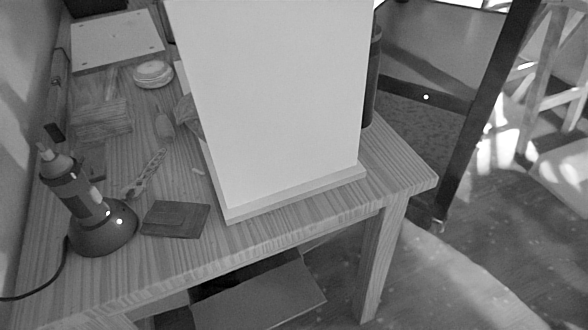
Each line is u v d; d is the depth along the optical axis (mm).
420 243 1431
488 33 1265
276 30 435
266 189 626
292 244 723
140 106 884
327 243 1449
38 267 576
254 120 513
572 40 1829
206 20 394
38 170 736
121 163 741
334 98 547
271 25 428
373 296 1074
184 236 597
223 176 563
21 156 746
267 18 420
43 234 621
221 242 594
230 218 607
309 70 493
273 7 414
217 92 459
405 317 1228
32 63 965
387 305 1260
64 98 888
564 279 1300
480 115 979
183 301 992
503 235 1440
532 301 1248
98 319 599
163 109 870
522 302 1247
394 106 1761
